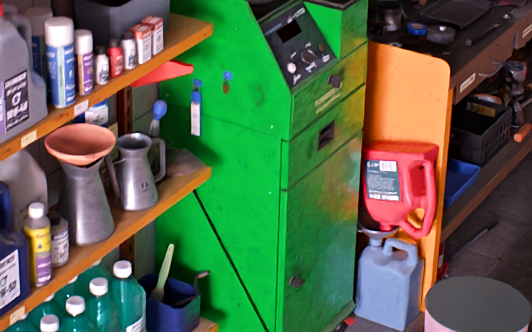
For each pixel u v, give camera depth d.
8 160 3.420
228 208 4.121
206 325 4.140
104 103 3.680
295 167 3.990
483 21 4.788
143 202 3.732
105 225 3.597
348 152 4.279
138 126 4.084
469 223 5.251
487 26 4.749
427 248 4.629
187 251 4.241
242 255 4.155
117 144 3.717
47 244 3.376
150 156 3.805
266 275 4.130
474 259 5.028
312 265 4.250
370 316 4.668
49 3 3.589
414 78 4.432
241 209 4.095
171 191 3.835
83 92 3.374
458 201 4.860
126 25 3.554
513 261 5.019
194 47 3.983
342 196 4.319
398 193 4.448
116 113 3.971
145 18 3.590
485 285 4.278
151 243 4.304
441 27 4.612
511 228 5.223
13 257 3.273
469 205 4.829
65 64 3.274
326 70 4.014
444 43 4.594
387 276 4.571
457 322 4.100
